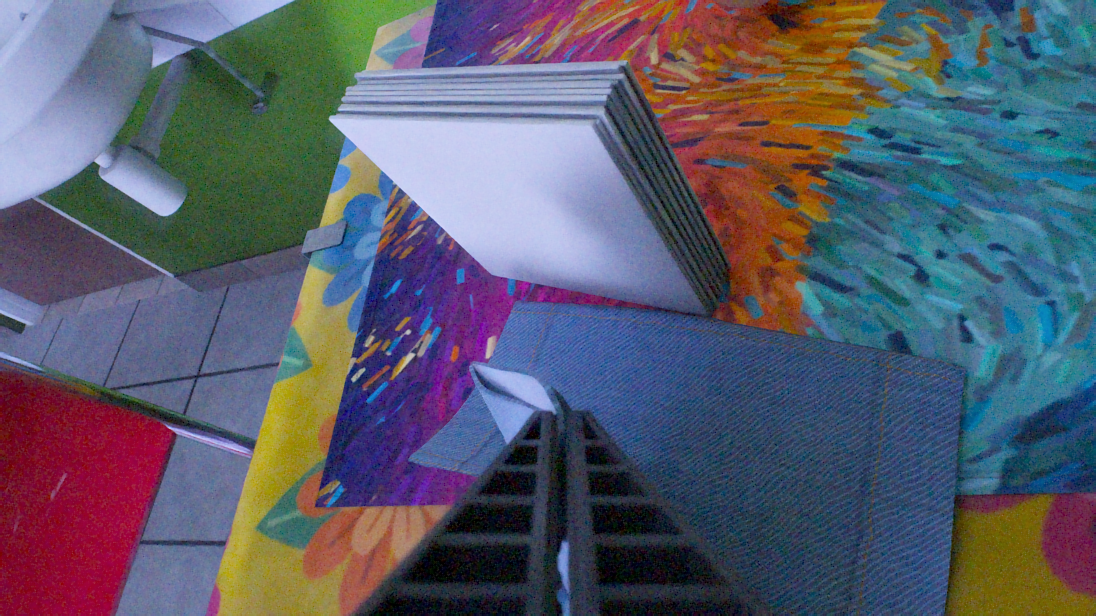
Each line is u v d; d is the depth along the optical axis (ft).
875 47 1.035
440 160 0.856
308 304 1.403
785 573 0.761
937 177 0.896
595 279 1.003
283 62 3.776
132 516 1.958
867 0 1.083
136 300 6.799
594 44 1.350
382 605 0.247
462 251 1.256
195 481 5.132
